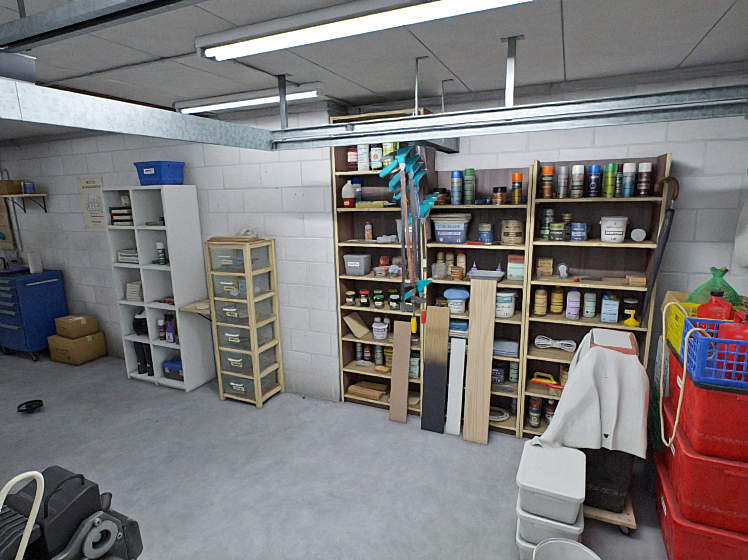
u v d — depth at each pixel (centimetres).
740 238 242.7
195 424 334.6
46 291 474.9
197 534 225.7
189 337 387.3
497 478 264.0
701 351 167.9
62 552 146.0
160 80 251.8
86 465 286.3
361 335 352.7
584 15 171.0
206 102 298.7
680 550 187.7
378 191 343.8
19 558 128.5
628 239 275.3
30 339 463.6
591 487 222.3
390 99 318.2
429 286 319.9
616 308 267.9
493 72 251.3
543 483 190.0
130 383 411.2
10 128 407.1
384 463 281.1
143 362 416.9
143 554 213.9
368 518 234.0
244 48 177.4
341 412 347.7
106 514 157.0
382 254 353.2
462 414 322.6
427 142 253.8
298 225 347.6
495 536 219.9
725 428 171.3
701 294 223.0
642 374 206.9
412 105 320.6
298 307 363.9
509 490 253.2
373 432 317.7
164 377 408.1
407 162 240.0
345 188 326.6
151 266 376.7
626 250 280.2
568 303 279.5
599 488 220.7
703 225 261.8
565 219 283.7
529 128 196.6
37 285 466.4
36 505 131.4
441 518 232.8
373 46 201.6
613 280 277.1
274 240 360.4
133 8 112.0
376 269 330.8
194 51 202.8
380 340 342.9
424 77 258.8
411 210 250.0
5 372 444.5
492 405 338.1
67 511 148.7
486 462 279.7
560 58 227.1
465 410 303.2
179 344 385.4
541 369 317.9
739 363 163.4
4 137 464.1
